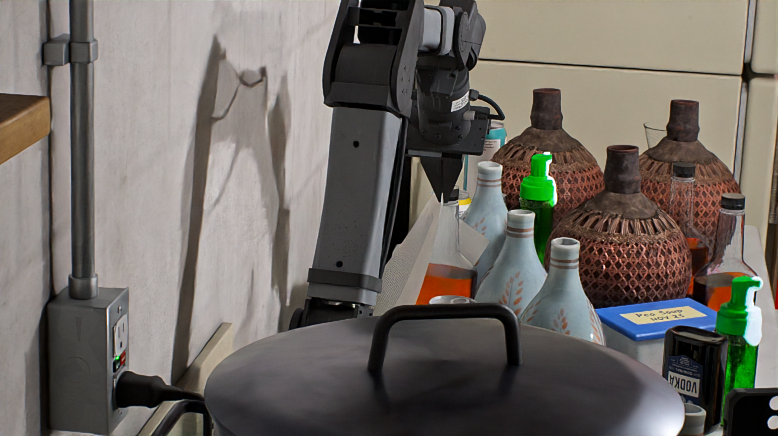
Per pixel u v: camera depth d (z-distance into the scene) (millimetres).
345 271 1751
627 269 2243
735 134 2925
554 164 2616
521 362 1121
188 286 1775
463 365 1109
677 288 2277
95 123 1427
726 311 1986
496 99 2967
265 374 1104
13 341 1271
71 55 1299
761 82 2898
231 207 1942
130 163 1536
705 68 2904
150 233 1617
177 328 1743
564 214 2611
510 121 2973
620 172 2284
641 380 1124
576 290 2047
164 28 1613
